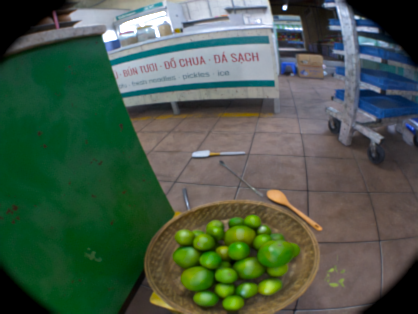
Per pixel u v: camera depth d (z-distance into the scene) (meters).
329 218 0.694
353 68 0.753
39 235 0.256
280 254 0.333
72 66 0.295
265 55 1.300
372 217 0.633
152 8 2.487
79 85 0.325
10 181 0.216
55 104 0.285
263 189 0.906
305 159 1.046
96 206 0.400
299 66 2.748
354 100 0.866
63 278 0.278
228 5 2.702
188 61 1.492
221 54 1.385
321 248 0.589
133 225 0.522
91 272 0.356
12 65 0.176
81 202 0.361
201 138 1.412
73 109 0.326
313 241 0.397
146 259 0.422
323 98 1.895
